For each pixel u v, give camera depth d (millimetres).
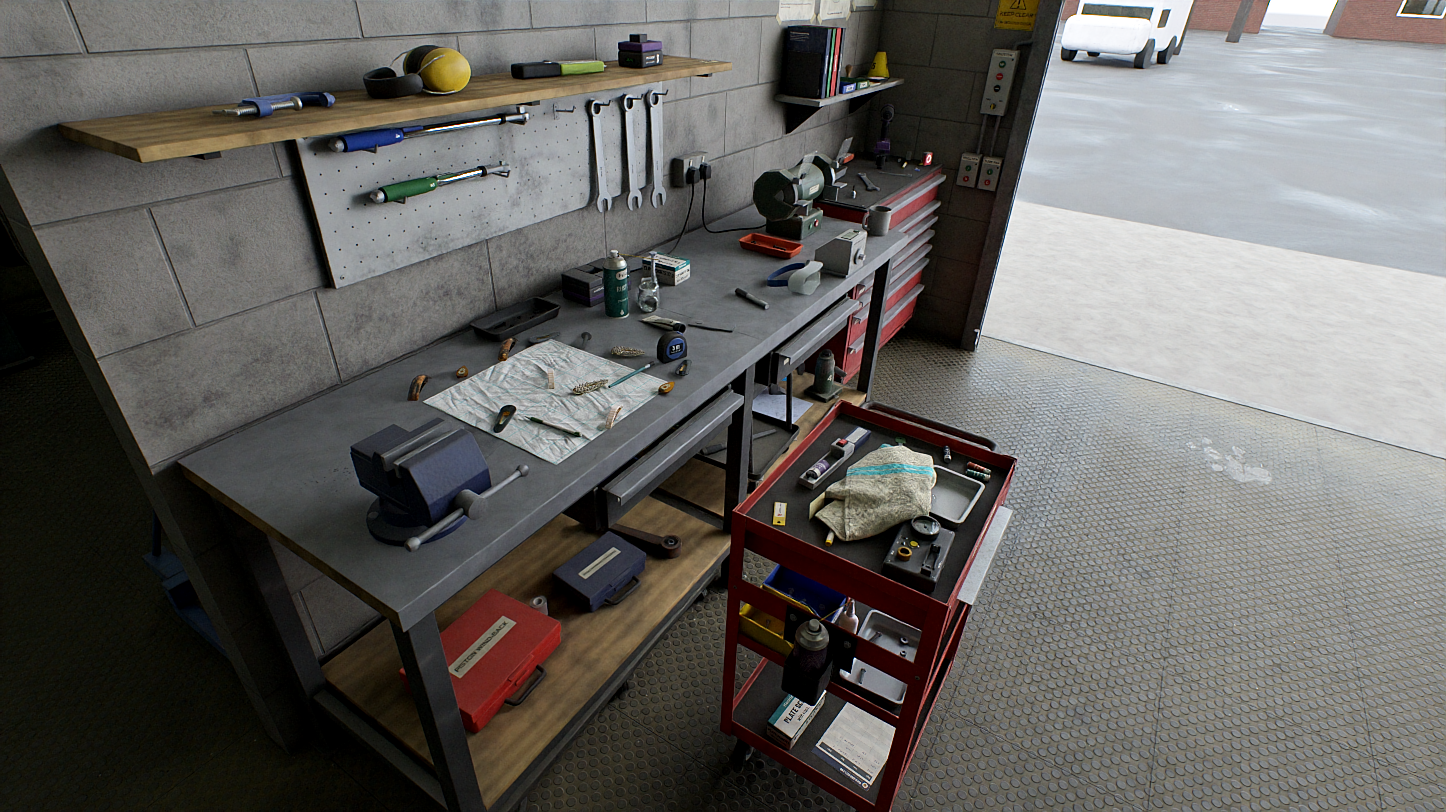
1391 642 2207
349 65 1370
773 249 2345
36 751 1745
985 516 1420
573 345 1766
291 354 1449
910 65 3428
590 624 1862
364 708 1630
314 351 1489
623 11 1944
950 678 2031
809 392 2896
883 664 1314
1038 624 2214
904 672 1294
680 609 2102
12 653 1980
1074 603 2294
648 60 1841
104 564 2274
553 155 1862
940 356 3747
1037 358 3771
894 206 2913
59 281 1100
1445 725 1963
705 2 2234
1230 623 2248
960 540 1357
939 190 3609
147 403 1255
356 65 1381
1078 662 2096
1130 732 1906
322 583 1685
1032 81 3127
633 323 1886
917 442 1635
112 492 2571
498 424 1442
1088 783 1780
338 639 1777
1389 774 1832
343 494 1250
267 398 1435
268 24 1233
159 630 2065
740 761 1737
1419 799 1778
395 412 1478
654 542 2092
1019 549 2501
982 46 3229
